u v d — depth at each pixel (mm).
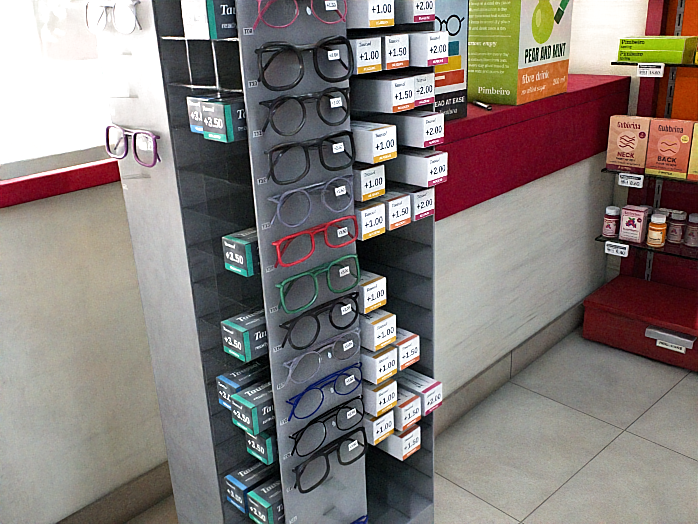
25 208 1199
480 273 1739
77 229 1277
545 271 2011
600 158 2120
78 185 1228
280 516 952
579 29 2175
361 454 1002
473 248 1688
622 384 1922
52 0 1099
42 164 1138
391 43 869
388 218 946
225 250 830
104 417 1407
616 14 2086
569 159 1921
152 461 1522
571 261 2129
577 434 1717
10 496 1295
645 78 2052
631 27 2068
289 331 844
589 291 2288
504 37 1632
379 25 814
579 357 2072
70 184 1217
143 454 1500
